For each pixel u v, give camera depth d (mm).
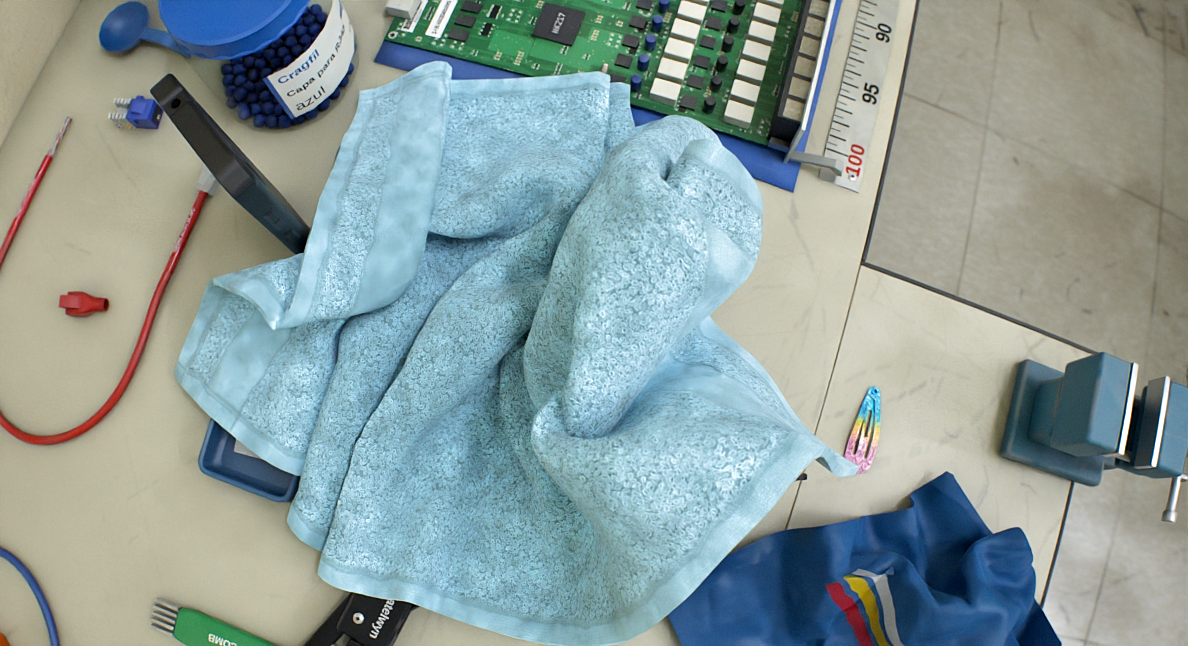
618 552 295
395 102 452
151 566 408
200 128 301
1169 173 1428
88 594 402
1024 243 1385
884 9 489
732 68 468
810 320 443
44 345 434
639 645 404
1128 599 1239
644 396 334
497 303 380
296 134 465
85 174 459
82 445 422
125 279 444
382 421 379
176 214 454
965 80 1459
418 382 376
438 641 403
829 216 457
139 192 457
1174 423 353
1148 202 1412
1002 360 440
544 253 407
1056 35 1493
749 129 459
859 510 421
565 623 354
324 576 381
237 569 409
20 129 467
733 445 274
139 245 449
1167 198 1415
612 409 309
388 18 483
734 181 299
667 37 473
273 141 464
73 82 475
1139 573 1249
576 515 379
